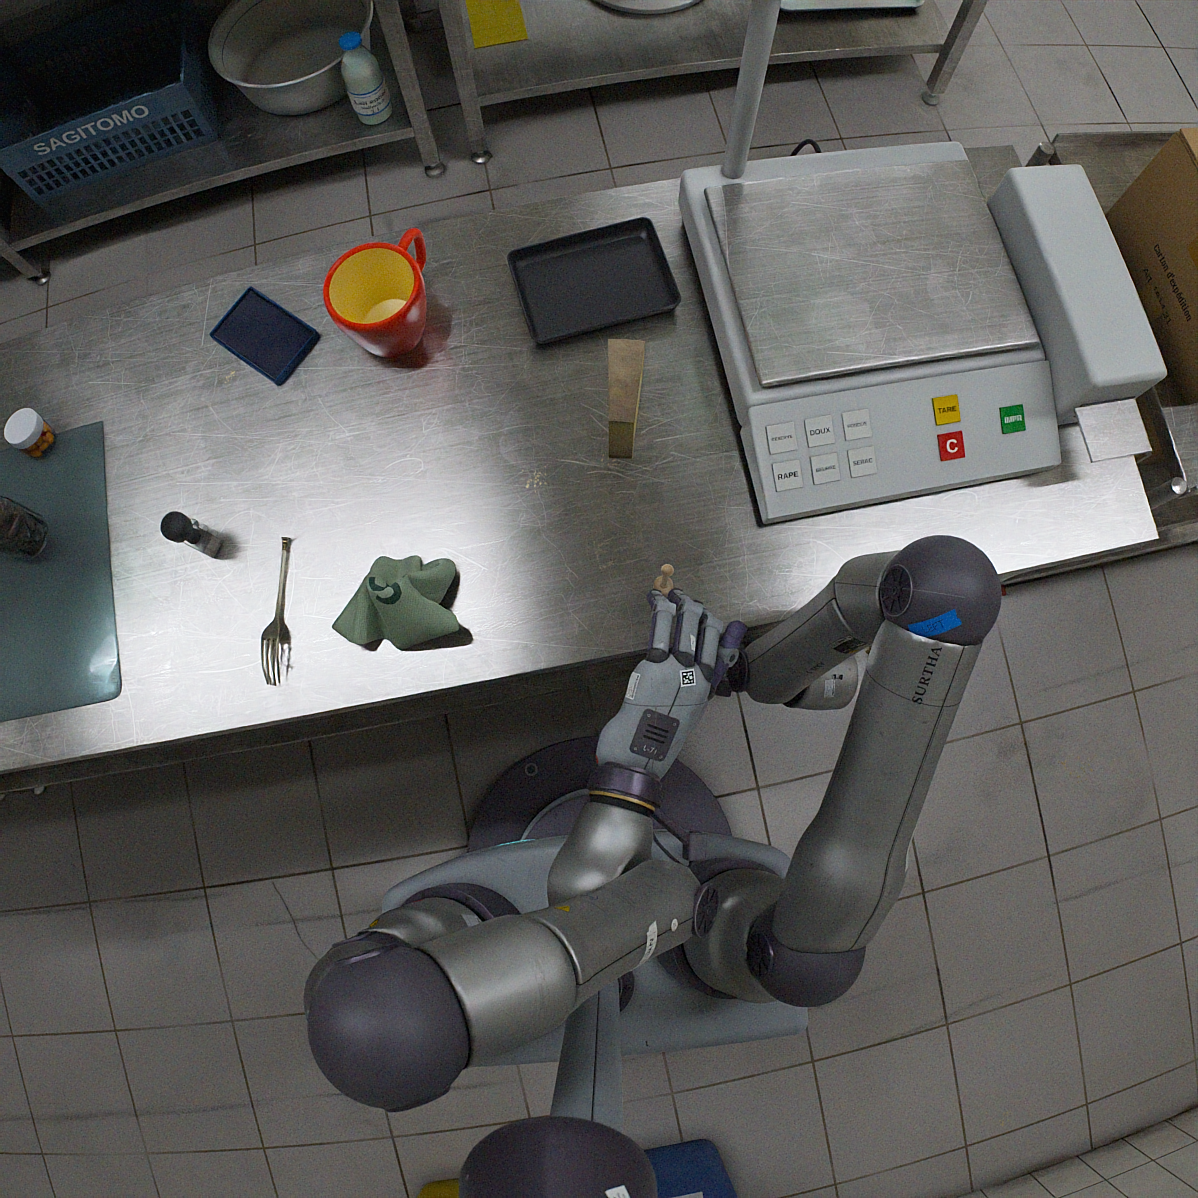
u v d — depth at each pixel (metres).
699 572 0.967
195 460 0.997
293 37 1.927
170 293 1.038
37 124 1.874
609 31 1.915
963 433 0.931
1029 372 0.921
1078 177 0.892
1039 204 0.885
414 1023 0.443
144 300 1.037
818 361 0.899
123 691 0.949
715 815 1.749
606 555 0.971
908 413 0.922
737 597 0.962
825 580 0.964
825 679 0.921
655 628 0.773
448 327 1.021
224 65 1.792
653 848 0.997
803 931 0.753
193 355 1.021
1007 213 0.925
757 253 0.922
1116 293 0.865
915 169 0.943
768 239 0.925
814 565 0.967
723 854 0.995
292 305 1.030
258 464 0.995
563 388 1.006
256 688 0.949
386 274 0.972
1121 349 0.853
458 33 1.624
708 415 0.999
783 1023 0.959
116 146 1.778
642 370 0.966
